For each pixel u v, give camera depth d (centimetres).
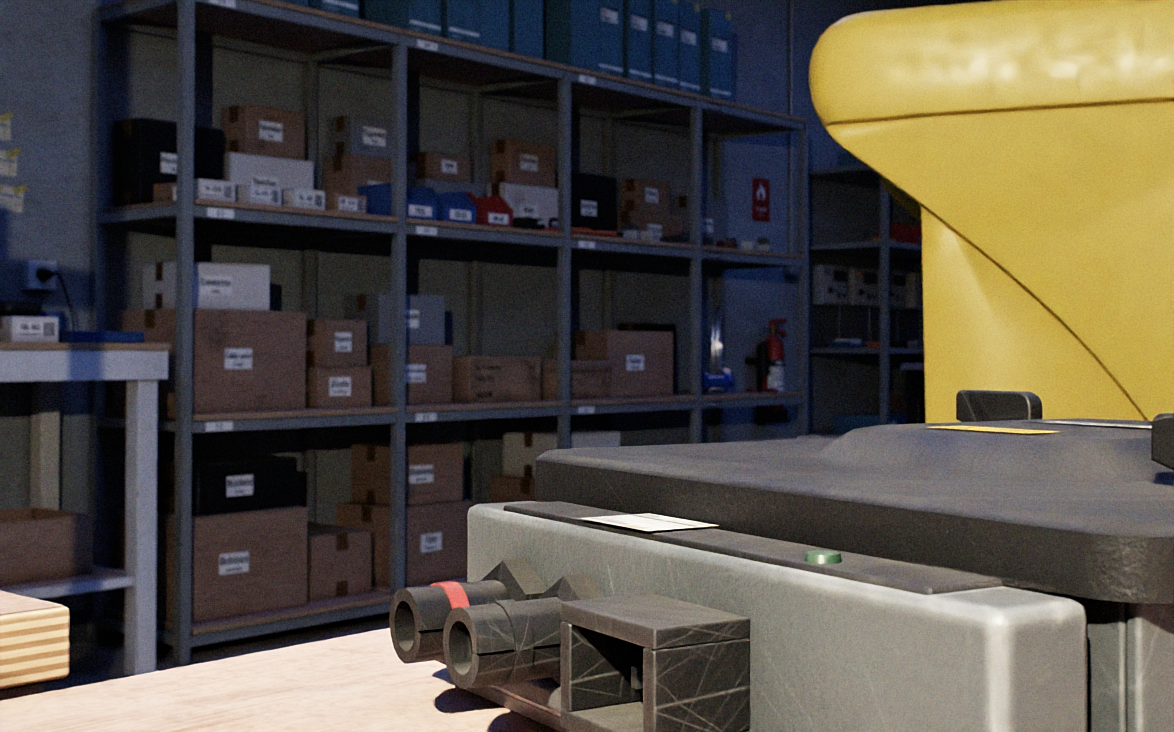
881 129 174.8
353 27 451.1
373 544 481.6
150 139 435.7
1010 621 21.2
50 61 428.0
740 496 29.6
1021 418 42.1
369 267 519.4
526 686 31.1
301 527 442.1
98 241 435.0
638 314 634.1
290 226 479.7
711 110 592.5
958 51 170.8
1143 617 22.2
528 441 547.2
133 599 383.6
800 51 733.4
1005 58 169.2
